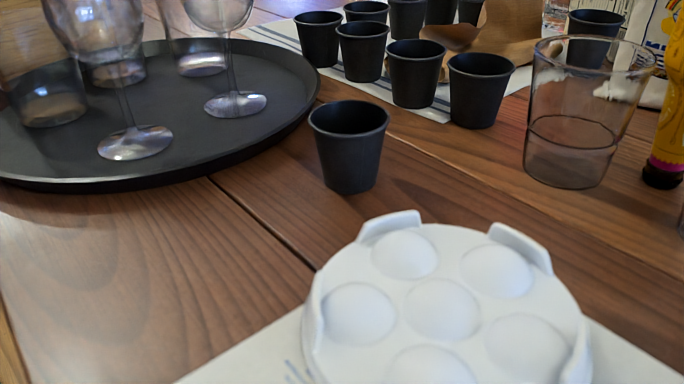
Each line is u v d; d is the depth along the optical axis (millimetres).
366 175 366
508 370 223
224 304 285
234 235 338
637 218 342
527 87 537
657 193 366
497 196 368
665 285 289
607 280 293
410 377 212
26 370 252
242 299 288
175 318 278
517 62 570
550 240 325
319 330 234
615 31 546
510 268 266
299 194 377
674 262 305
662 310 273
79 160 419
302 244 328
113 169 405
